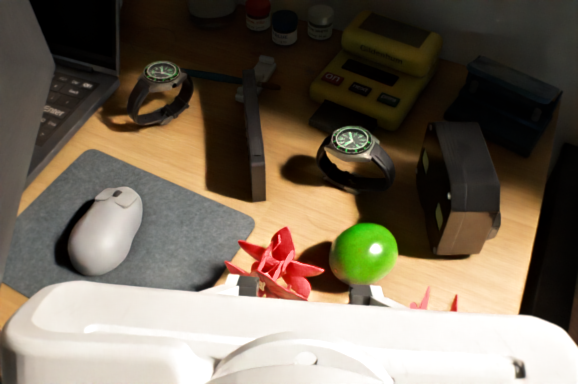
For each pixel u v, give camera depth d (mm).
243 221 579
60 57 724
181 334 190
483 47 762
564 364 183
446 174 508
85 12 679
